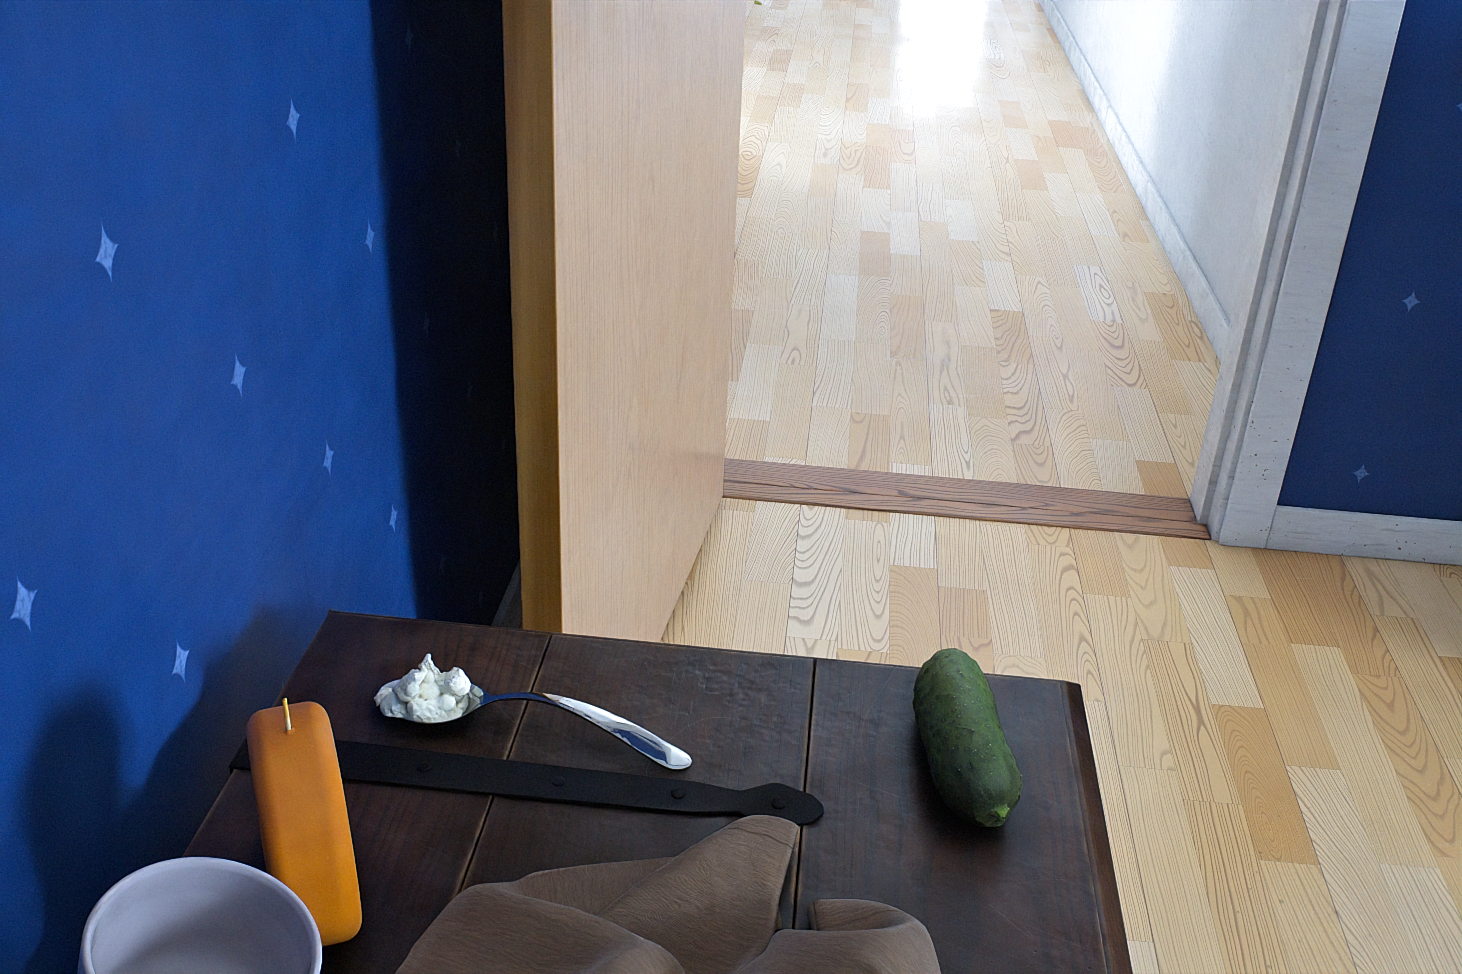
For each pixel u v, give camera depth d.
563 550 1.263
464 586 1.546
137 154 0.747
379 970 0.690
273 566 0.992
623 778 0.817
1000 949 0.719
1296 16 2.358
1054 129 4.040
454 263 1.392
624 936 0.671
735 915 0.707
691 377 1.735
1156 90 3.441
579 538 1.313
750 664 0.923
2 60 0.616
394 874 0.746
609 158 1.233
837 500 2.114
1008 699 0.901
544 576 1.274
